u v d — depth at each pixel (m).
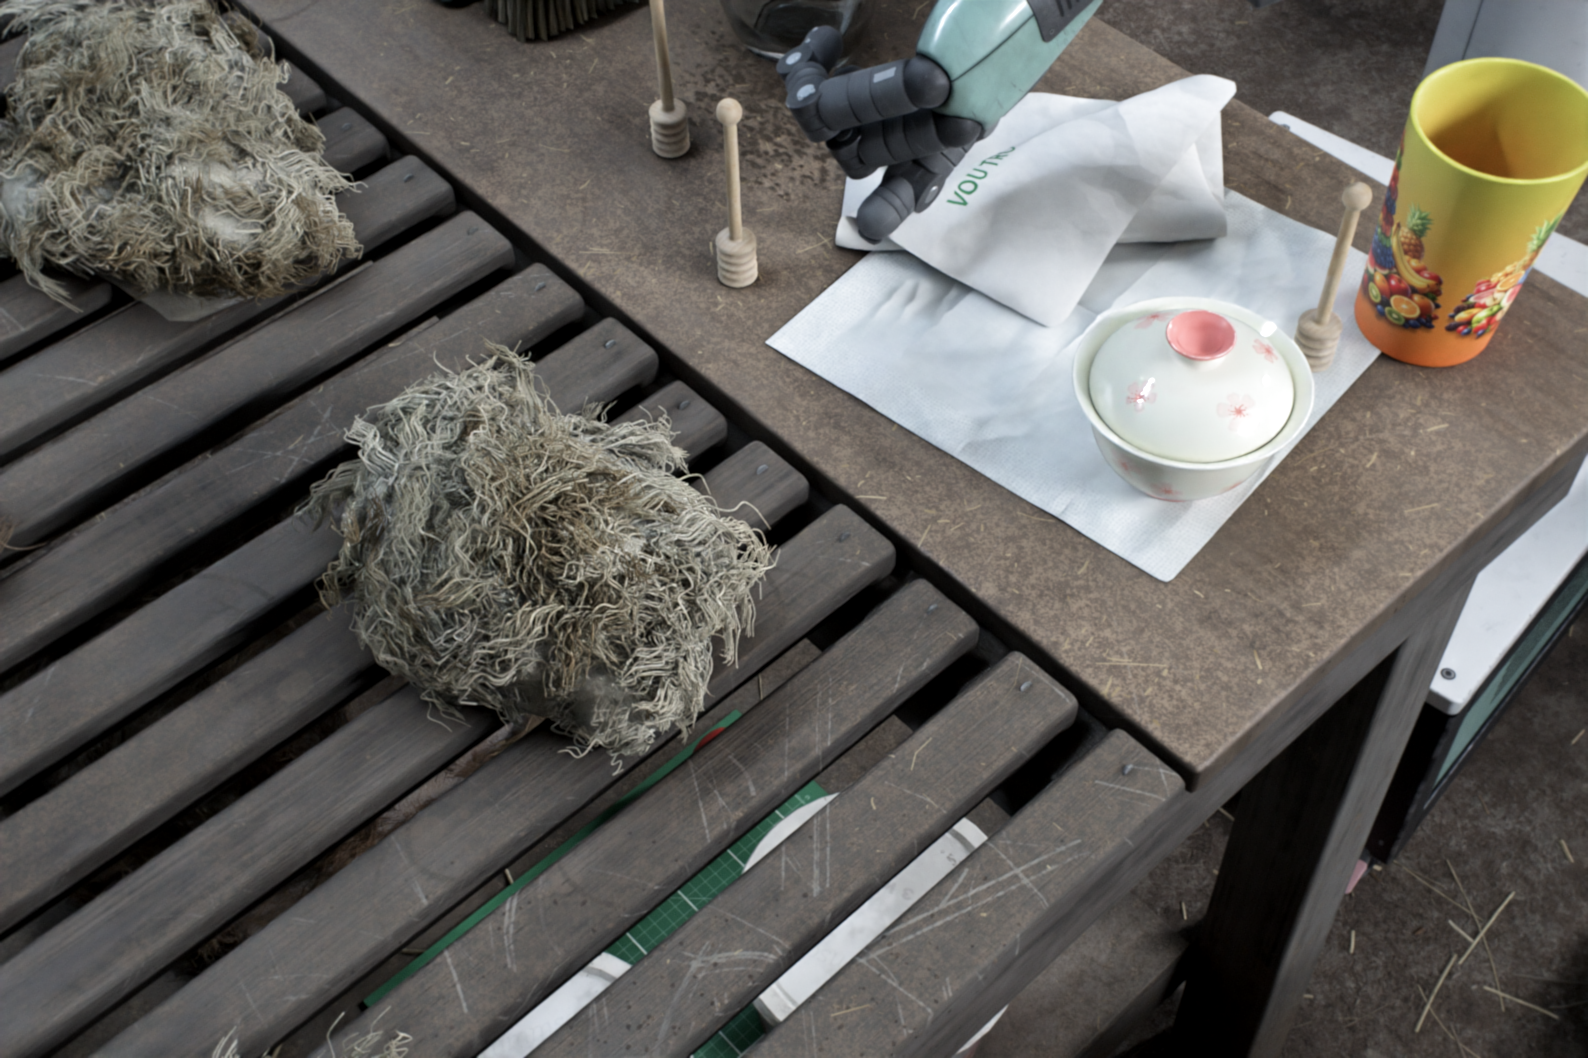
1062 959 1.426
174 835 1.313
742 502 0.819
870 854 0.786
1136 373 0.846
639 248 1.012
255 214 0.954
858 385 0.944
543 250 1.016
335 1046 0.741
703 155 1.057
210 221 0.949
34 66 0.986
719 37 1.120
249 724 0.832
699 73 1.100
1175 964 1.438
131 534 0.898
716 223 1.023
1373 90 2.341
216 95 0.970
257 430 0.938
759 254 1.007
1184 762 0.811
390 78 1.101
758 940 0.763
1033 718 0.825
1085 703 0.845
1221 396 0.835
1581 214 2.198
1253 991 1.412
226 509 0.907
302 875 1.346
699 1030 0.744
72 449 0.931
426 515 0.814
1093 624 0.855
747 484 0.909
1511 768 1.755
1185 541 0.882
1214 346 0.842
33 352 0.994
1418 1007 1.617
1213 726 0.821
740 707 1.568
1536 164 0.910
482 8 1.140
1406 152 0.874
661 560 0.789
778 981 1.289
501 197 1.038
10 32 1.145
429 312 1.003
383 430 0.867
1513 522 0.980
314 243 0.980
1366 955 1.645
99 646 0.859
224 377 0.959
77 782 0.816
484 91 1.093
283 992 0.755
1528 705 1.796
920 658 0.845
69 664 0.854
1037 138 1.023
